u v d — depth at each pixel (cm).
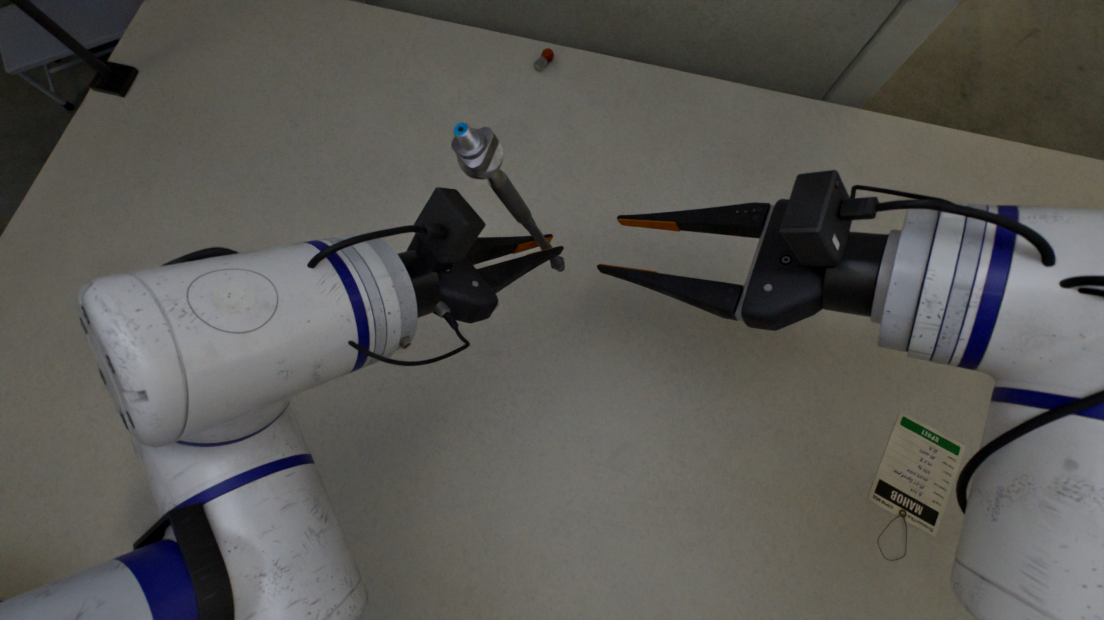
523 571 66.8
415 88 87.8
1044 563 22.7
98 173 82.2
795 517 69.2
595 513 68.9
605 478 70.2
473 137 32.5
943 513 69.5
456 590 66.0
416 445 71.0
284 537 32.4
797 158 85.1
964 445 72.2
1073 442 22.8
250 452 33.8
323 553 33.6
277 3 92.5
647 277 40.4
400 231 32.2
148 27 90.5
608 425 72.2
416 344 75.1
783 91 100.7
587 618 65.3
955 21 186.6
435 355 74.7
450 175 83.1
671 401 73.3
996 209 26.9
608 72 89.4
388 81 88.1
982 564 25.1
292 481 34.7
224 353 25.8
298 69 88.5
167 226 79.8
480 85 88.2
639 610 65.7
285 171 82.8
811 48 89.6
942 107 175.9
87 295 24.0
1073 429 22.9
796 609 66.0
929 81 178.9
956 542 68.6
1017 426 24.5
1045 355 24.6
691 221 40.4
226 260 28.6
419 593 65.8
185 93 86.7
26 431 70.7
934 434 72.5
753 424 72.6
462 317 41.5
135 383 23.3
